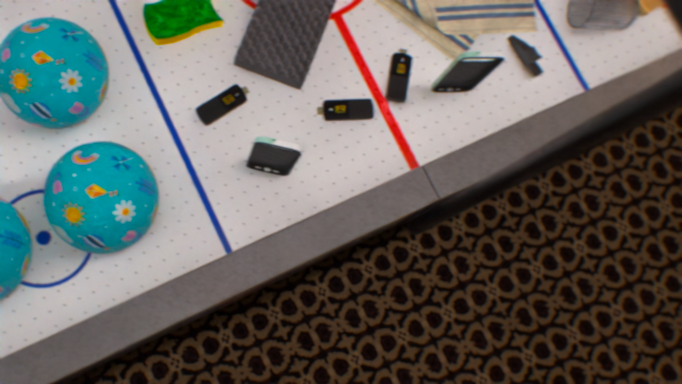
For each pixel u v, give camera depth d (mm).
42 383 1182
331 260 2084
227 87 1355
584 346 2111
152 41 1358
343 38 1402
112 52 1345
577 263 2162
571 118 1385
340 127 1363
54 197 1127
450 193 1327
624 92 1408
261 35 1337
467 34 1431
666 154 2268
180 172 1311
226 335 2007
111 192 1111
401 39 1415
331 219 1293
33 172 1282
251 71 1365
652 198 2232
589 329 2124
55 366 1189
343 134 1360
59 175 1129
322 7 1361
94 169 1116
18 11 1342
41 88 1148
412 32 1420
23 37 1156
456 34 1424
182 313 1229
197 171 1315
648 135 2275
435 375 2047
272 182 1326
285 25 1346
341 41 1400
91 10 1358
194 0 1353
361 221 1298
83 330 1206
